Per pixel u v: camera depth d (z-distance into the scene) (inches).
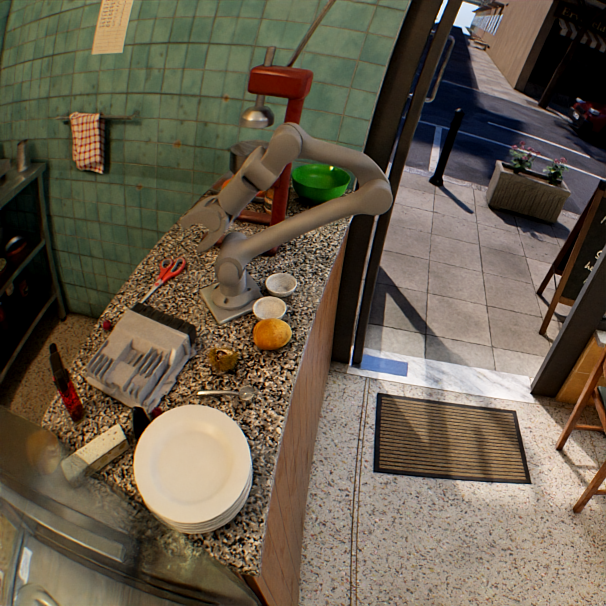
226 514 19.34
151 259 30.50
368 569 54.64
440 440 77.53
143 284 28.17
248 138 47.16
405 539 60.86
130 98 34.89
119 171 41.24
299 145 25.92
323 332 53.43
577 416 81.20
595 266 79.90
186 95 39.21
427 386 85.92
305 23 39.22
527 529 71.09
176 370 24.75
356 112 49.64
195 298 30.48
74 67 25.11
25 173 26.59
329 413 71.30
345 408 73.64
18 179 24.98
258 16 36.10
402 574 56.39
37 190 31.56
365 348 86.13
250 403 26.80
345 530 57.48
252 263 36.89
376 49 44.53
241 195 26.48
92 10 20.66
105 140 36.71
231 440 22.21
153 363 22.88
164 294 28.86
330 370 78.22
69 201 38.99
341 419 71.59
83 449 15.75
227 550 18.94
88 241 45.45
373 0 39.83
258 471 23.65
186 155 45.00
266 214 42.07
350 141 52.14
